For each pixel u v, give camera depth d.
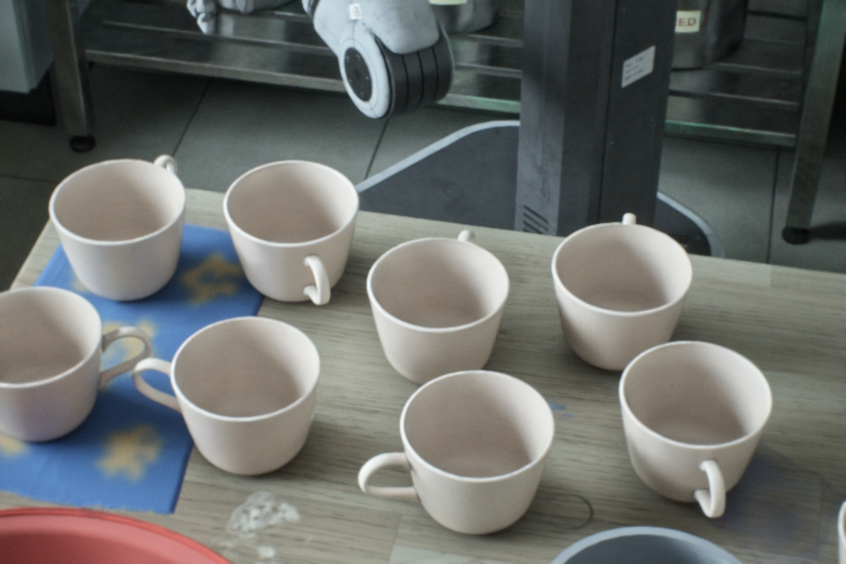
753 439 1.128
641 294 1.297
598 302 1.303
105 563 1.016
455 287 1.281
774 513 1.170
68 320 1.231
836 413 1.238
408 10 1.689
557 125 1.902
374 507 1.173
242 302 1.320
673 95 2.622
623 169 1.969
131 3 2.779
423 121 2.840
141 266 1.283
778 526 1.162
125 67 2.948
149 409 1.238
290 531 1.157
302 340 1.192
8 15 2.625
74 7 2.627
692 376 1.197
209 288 1.332
